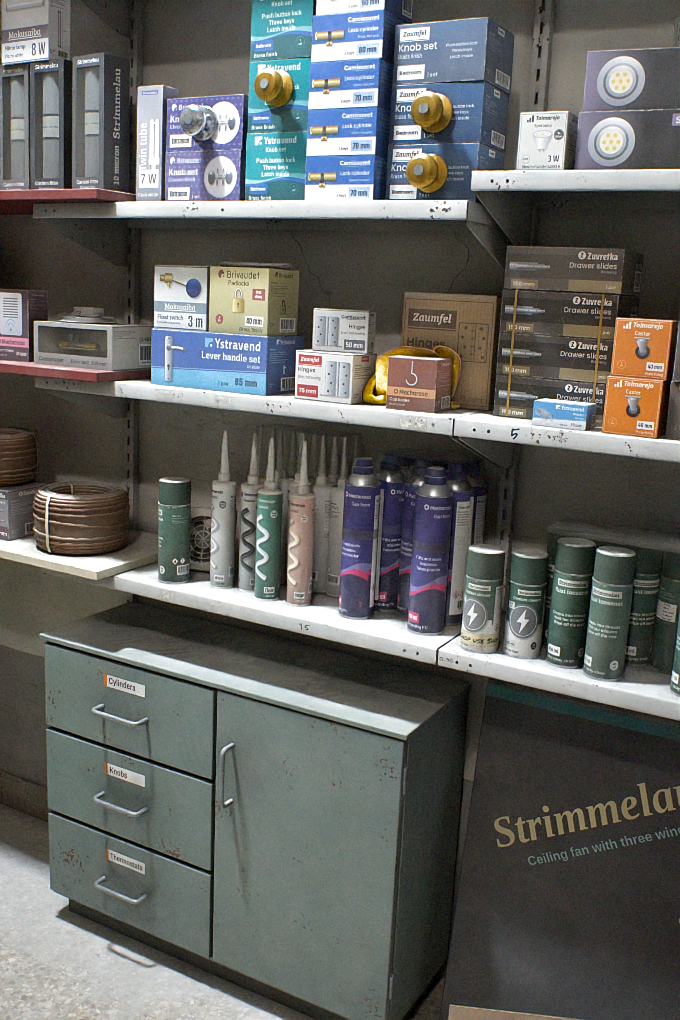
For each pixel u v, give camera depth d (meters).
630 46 1.707
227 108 1.833
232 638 2.214
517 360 1.675
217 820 2.018
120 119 1.952
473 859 1.926
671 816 1.752
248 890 2.008
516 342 1.671
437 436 2.002
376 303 2.020
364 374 1.792
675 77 1.439
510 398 1.692
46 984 2.100
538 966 1.865
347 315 1.773
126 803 2.136
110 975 2.141
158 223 2.223
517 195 1.740
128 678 2.074
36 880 2.472
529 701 1.874
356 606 1.869
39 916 2.330
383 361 1.783
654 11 1.678
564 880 1.842
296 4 1.730
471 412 1.746
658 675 1.660
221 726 1.972
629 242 1.762
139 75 2.198
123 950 2.226
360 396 1.791
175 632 2.234
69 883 2.269
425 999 2.116
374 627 1.836
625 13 1.701
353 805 1.849
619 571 1.585
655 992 1.764
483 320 1.749
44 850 2.607
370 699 1.916
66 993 2.077
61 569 2.080
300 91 1.755
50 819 2.265
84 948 2.225
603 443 1.540
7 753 2.792
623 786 1.791
